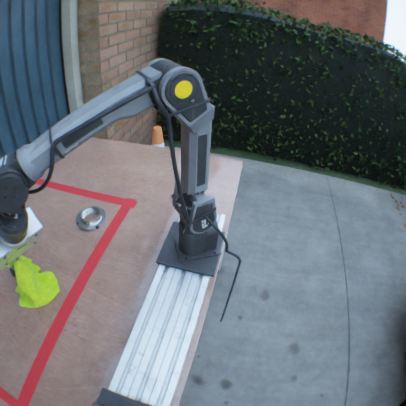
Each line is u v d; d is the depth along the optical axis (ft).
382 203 6.502
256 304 4.262
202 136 1.394
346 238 5.461
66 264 2.047
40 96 3.755
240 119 7.246
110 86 4.803
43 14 2.945
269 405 2.812
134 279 2.016
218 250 2.082
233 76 6.442
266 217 5.906
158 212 2.606
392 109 5.591
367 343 3.440
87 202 2.653
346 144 6.777
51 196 2.688
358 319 3.870
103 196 2.736
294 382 3.091
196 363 3.415
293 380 3.121
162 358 1.421
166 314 1.678
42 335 1.506
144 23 5.281
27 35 2.844
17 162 0.948
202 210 1.674
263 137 7.486
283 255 5.099
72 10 3.329
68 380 1.277
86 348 1.508
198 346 3.646
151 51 6.199
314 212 6.096
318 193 6.667
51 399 1.115
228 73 6.415
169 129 1.164
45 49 3.419
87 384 1.289
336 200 6.487
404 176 6.852
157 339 1.528
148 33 5.671
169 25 5.849
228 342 3.712
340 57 5.257
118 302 1.842
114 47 4.433
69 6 3.221
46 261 2.038
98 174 3.025
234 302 4.292
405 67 4.738
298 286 4.534
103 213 2.493
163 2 5.866
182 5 5.680
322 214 6.053
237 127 7.469
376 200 6.591
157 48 6.544
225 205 2.730
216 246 2.081
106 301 1.835
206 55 6.192
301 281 4.618
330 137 6.781
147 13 5.229
